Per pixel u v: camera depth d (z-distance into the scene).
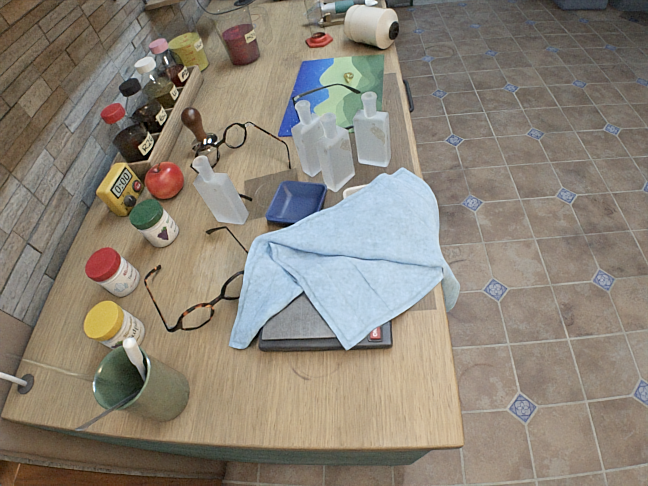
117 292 0.518
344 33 0.923
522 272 1.398
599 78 2.046
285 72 0.846
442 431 0.363
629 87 1.960
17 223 0.528
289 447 0.379
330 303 0.442
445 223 1.596
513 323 1.286
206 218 0.601
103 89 0.742
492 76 2.196
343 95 0.742
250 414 0.405
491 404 1.140
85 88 0.691
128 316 0.462
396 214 0.504
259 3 1.171
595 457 0.981
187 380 0.437
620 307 1.239
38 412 0.438
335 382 0.413
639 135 1.721
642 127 1.753
